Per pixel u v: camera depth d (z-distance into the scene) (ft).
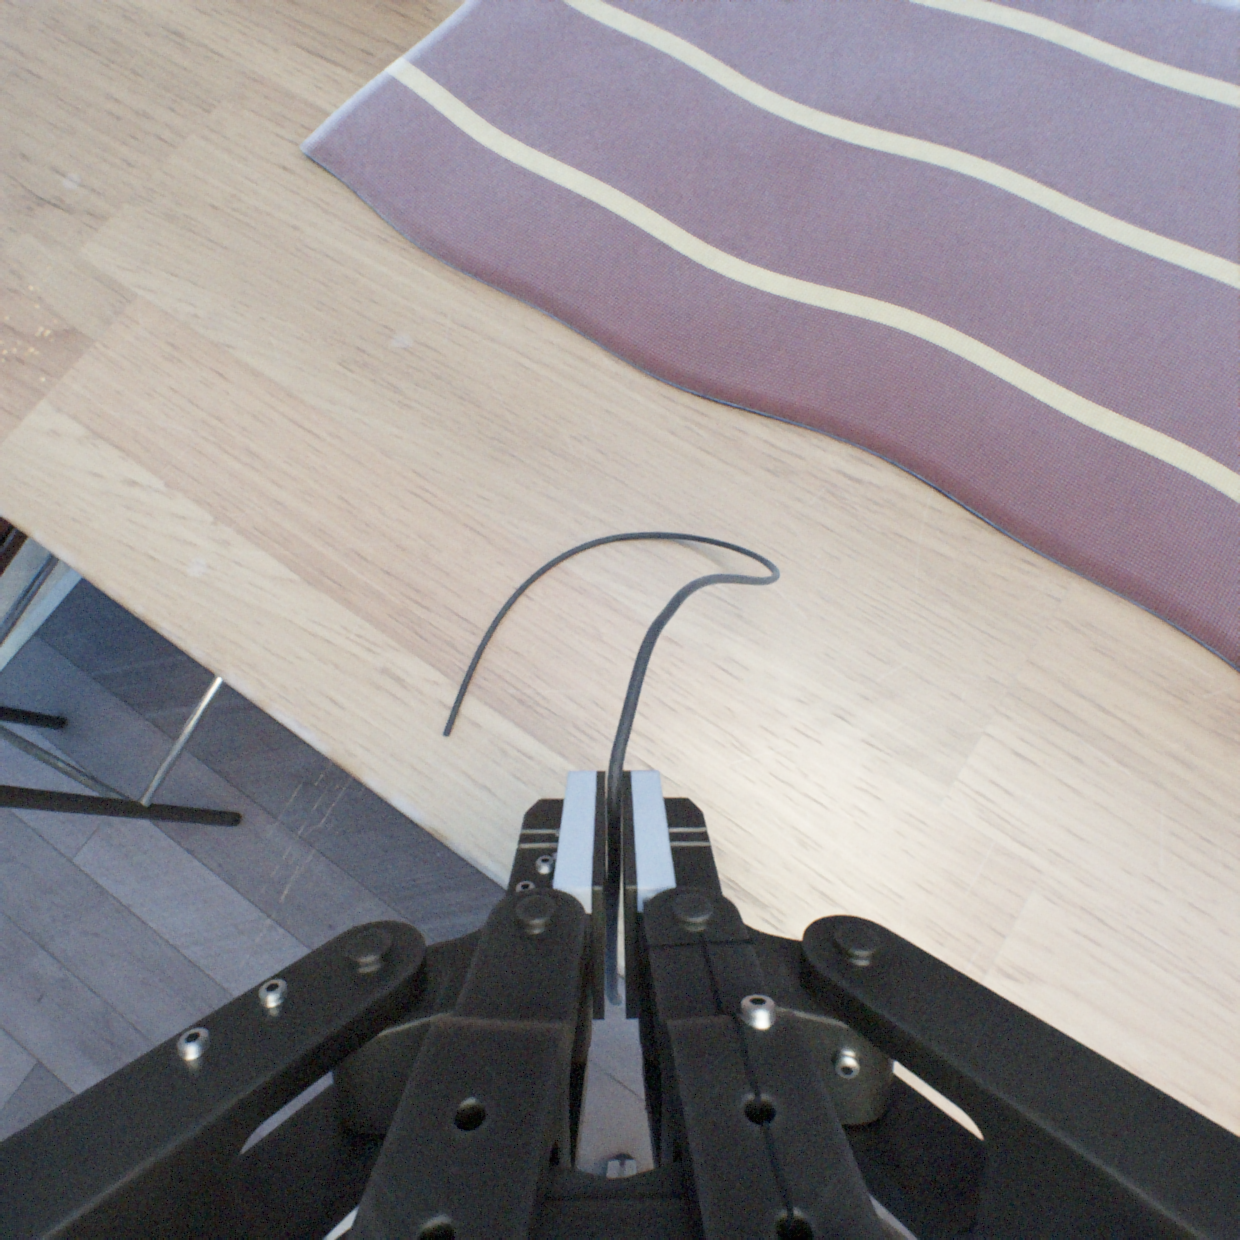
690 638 0.931
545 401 1.017
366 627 0.954
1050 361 0.989
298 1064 0.221
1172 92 1.078
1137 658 0.901
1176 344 0.987
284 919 3.770
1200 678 0.892
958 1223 0.231
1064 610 0.918
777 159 1.080
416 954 0.262
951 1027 0.231
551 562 0.953
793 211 1.062
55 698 4.092
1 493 1.022
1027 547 0.939
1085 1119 0.200
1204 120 1.065
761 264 1.042
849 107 1.093
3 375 1.065
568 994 0.244
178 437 1.029
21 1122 3.605
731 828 0.876
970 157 1.069
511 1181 0.167
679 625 0.936
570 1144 0.233
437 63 1.147
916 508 0.957
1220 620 0.895
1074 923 0.836
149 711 4.051
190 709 4.044
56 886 3.857
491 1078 0.194
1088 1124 0.198
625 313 1.030
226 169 1.132
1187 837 0.851
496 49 1.149
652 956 0.262
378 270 1.078
